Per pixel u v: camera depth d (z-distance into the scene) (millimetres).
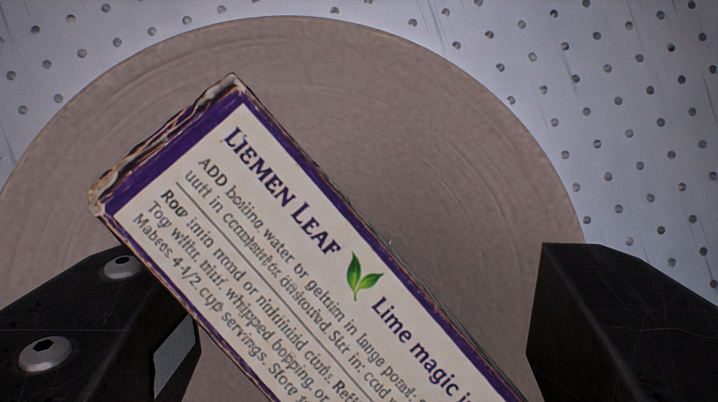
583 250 94
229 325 74
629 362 68
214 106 73
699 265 398
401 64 268
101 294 81
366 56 269
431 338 76
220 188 74
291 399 75
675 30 398
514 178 276
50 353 67
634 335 73
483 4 391
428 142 291
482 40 391
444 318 76
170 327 89
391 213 328
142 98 267
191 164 73
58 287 83
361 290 75
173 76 266
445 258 317
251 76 277
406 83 274
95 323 75
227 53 266
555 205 267
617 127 396
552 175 263
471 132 277
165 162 73
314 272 75
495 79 391
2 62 374
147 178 73
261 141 74
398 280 76
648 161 397
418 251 328
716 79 400
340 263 75
